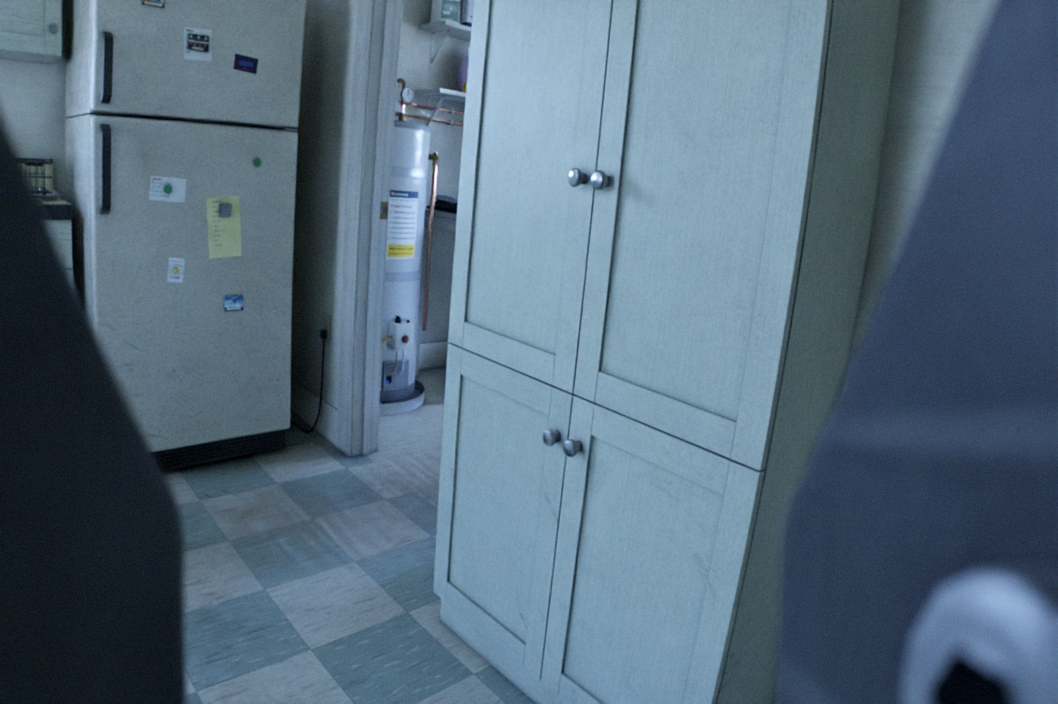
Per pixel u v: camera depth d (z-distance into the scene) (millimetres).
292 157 2493
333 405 2911
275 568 1975
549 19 1339
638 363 1247
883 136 1168
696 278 1140
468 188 1560
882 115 1146
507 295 1500
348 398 2778
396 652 1693
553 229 1380
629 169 1225
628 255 1244
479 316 1578
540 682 1556
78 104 2192
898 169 1176
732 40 1046
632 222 1231
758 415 1064
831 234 1074
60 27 2212
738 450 1096
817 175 992
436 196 3759
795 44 961
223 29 2202
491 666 1687
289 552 2069
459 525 1705
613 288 1277
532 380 1451
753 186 1046
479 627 1666
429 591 1974
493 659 1684
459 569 1722
